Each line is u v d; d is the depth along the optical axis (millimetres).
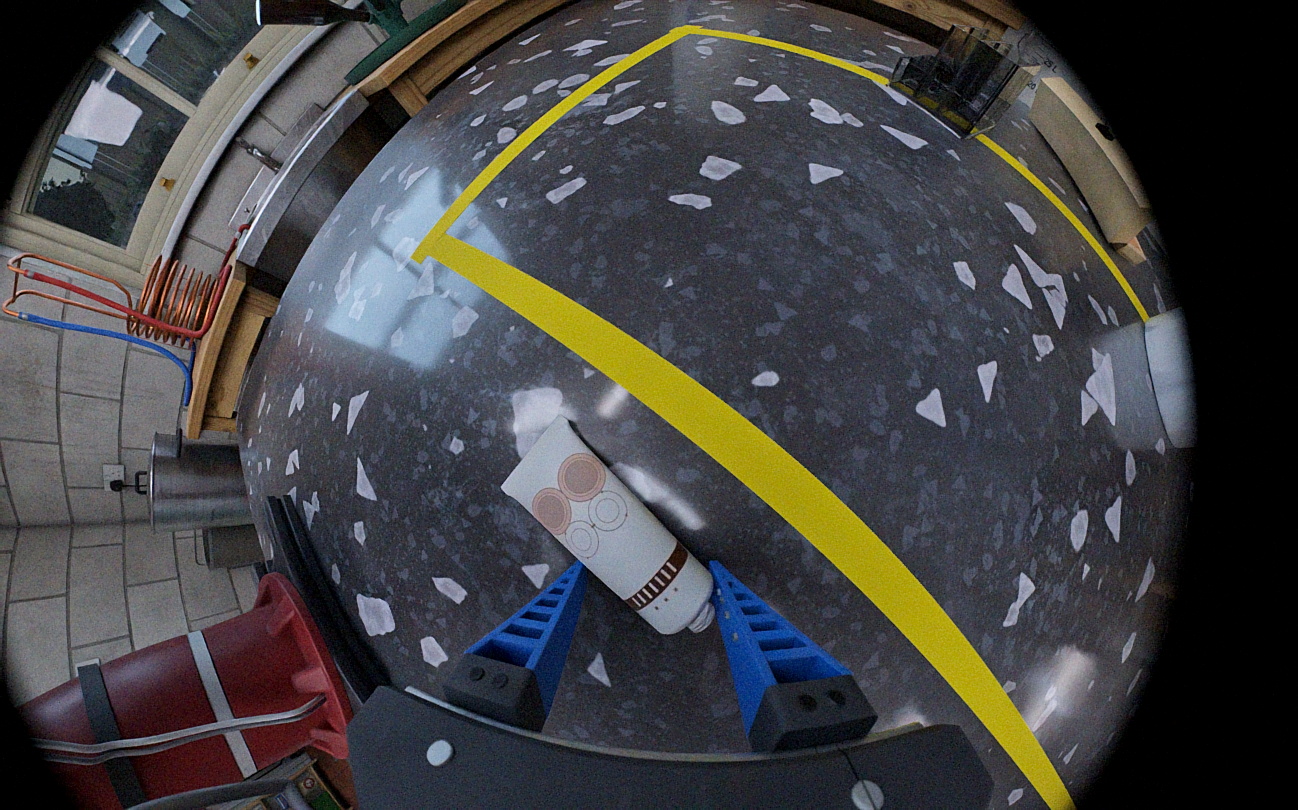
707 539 118
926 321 88
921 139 76
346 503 200
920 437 88
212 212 354
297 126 379
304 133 409
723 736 101
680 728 108
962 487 76
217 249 430
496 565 150
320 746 133
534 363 154
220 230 405
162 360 424
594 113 166
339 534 202
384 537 181
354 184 303
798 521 106
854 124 97
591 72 177
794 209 114
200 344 398
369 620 183
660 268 137
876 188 96
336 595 200
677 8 158
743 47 127
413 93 312
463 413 166
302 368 257
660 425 130
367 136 380
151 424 452
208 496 480
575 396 145
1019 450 61
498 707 51
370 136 384
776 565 107
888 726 70
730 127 129
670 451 127
